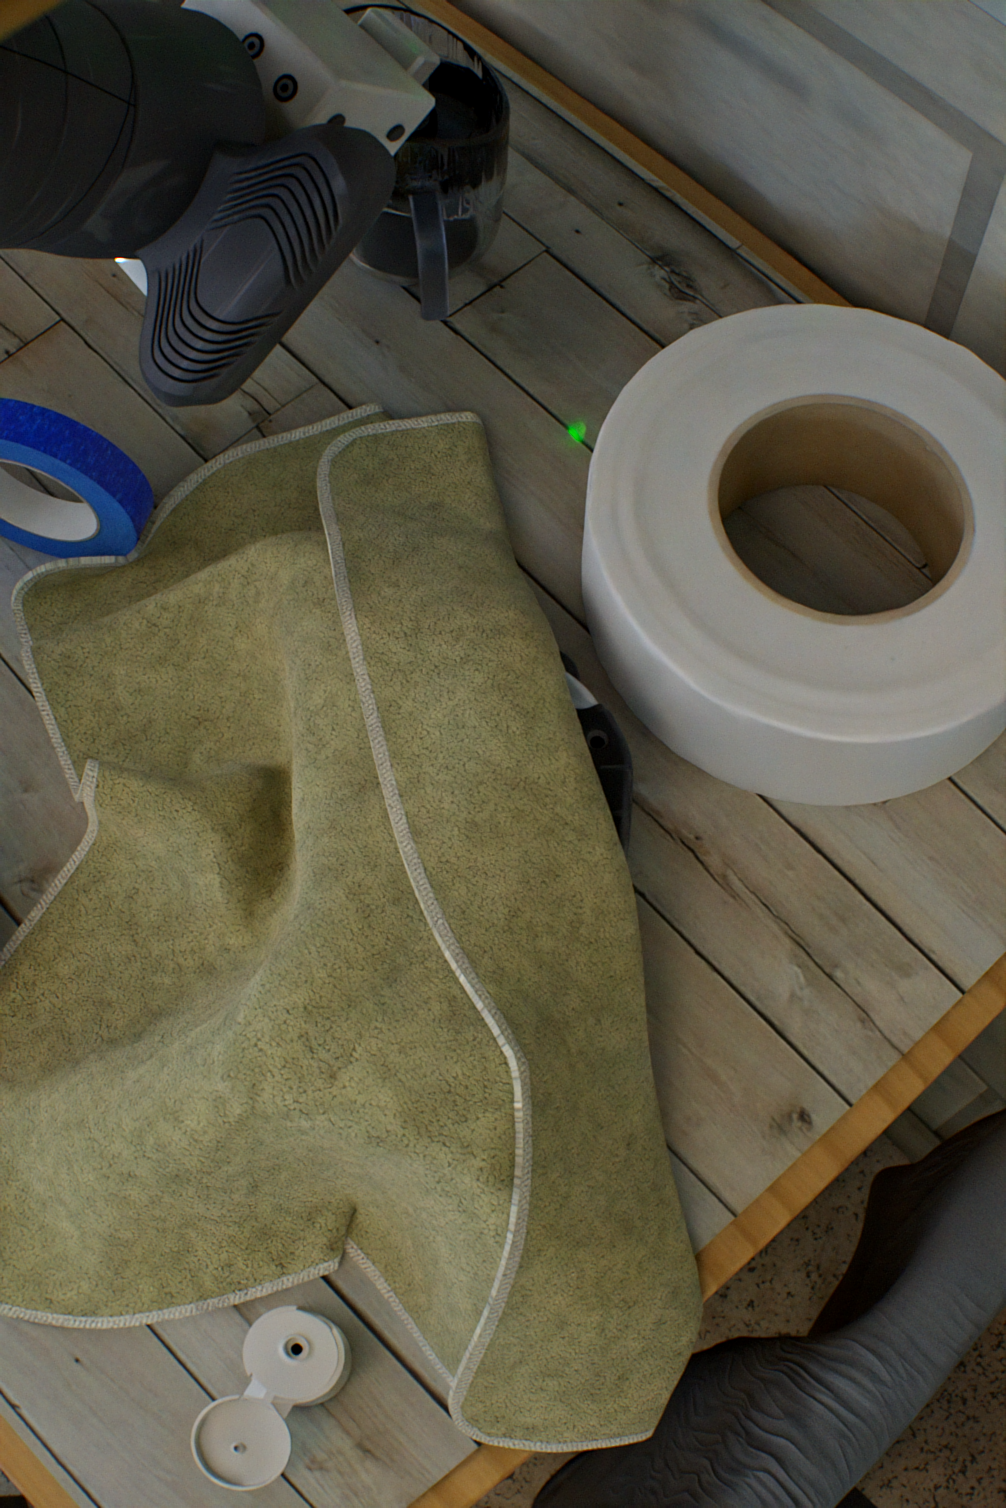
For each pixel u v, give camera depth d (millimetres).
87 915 536
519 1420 471
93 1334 489
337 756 507
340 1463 474
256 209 433
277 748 556
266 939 530
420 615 522
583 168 651
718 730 522
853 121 576
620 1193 473
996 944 532
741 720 509
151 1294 490
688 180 651
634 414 543
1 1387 482
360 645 517
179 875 535
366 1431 478
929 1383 568
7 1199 501
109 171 409
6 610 580
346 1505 469
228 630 563
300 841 497
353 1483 472
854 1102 514
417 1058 446
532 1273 447
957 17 496
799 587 580
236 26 463
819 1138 512
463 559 547
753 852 544
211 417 608
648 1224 478
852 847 545
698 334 555
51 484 599
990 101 513
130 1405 481
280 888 538
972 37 497
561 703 509
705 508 531
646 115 674
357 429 594
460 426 593
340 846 484
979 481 533
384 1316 491
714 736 527
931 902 537
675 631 514
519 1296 448
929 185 569
